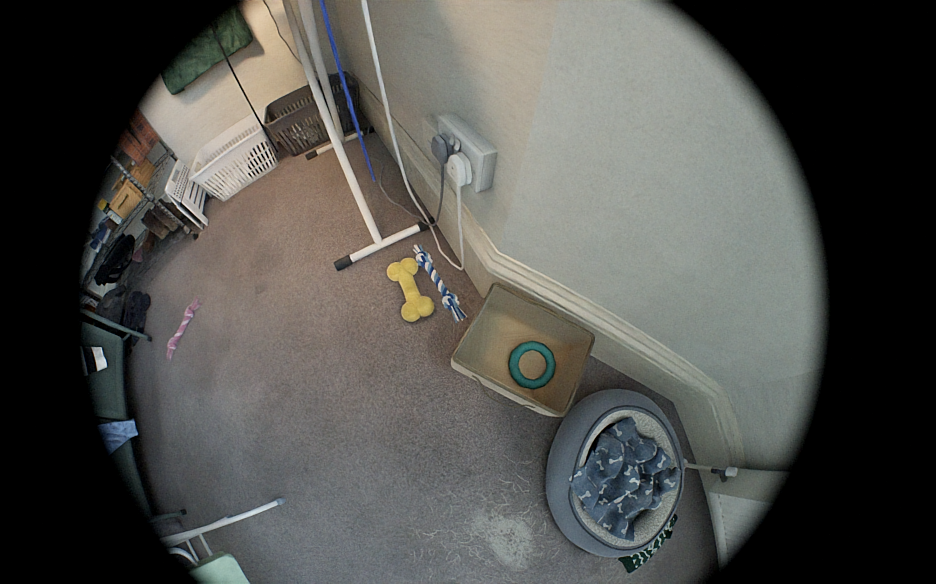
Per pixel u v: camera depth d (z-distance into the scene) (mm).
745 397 358
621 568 434
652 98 147
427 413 638
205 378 645
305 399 642
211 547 404
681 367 470
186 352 673
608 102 180
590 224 343
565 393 545
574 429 514
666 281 332
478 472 584
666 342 455
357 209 861
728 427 409
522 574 465
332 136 589
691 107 126
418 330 712
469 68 280
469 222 591
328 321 721
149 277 801
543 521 527
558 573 456
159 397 598
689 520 460
